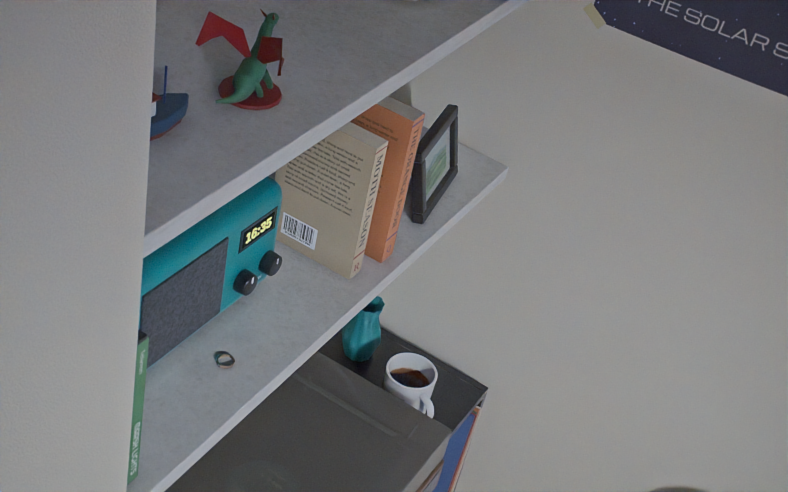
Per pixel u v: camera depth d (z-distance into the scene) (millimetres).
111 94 566
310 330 1265
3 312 573
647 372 1698
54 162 551
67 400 667
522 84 1582
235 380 1181
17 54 495
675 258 1581
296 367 1237
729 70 1415
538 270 1718
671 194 1538
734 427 1662
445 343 1894
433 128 1462
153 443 1095
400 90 1700
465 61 1614
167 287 1089
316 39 1128
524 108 1598
